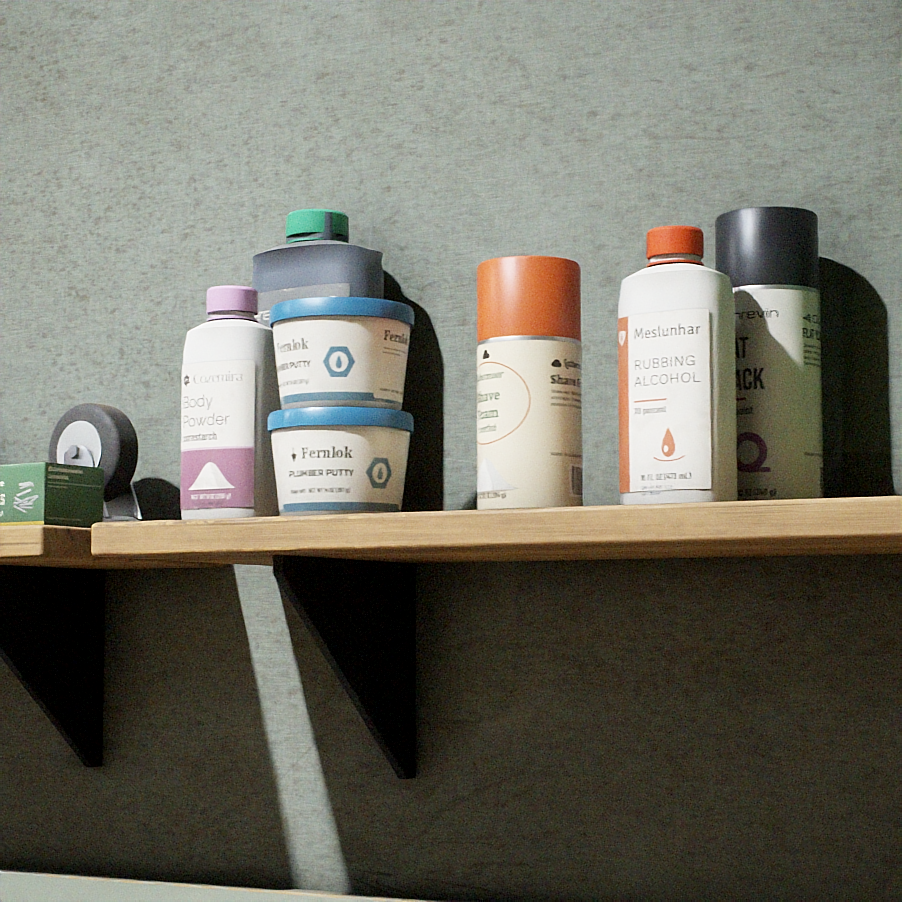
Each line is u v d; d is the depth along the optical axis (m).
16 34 1.622
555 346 1.192
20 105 1.614
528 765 1.350
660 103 1.345
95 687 1.514
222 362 1.310
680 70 1.340
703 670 1.296
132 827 1.501
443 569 1.394
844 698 1.250
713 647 1.294
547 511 1.116
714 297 1.161
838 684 1.253
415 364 1.418
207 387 1.314
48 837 1.538
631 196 1.349
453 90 1.422
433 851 1.379
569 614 1.345
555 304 1.195
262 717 1.454
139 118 1.555
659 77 1.347
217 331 1.314
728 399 1.163
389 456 1.234
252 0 1.513
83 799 1.525
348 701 1.421
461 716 1.377
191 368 1.323
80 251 1.572
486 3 1.415
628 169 1.352
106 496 1.457
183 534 1.233
